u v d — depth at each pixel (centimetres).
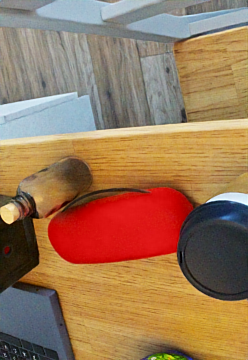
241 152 32.1
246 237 22.8
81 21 39.2
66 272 47.8
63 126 117.1
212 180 34.3
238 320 37.9
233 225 22.7
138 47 113.1
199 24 60.3
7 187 47.8
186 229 24.3
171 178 36.2
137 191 35.5
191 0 39.1
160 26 53.3
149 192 34.9
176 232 33.7
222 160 33.2
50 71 131.3
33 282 51.8
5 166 46.7
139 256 36.8
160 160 36.2
